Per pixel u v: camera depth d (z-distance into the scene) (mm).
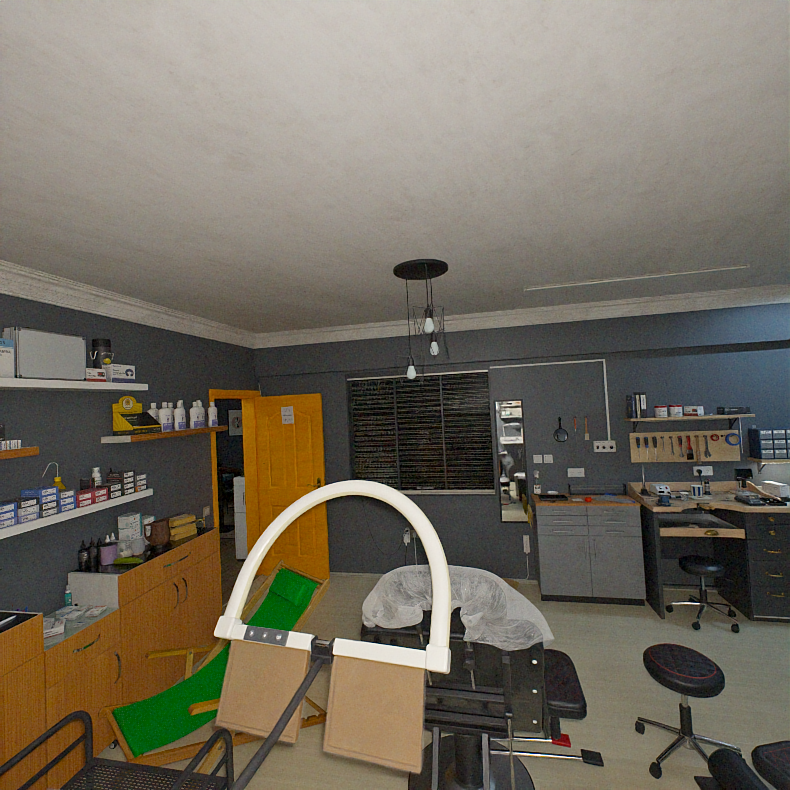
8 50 934
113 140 1252
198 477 3671
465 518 4249
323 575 4427
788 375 3679
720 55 1050
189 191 1559
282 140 1290
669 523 3617
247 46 952
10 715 1829
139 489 2779
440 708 1645
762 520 3213
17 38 906
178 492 3424
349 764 2144
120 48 942
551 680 1838
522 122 1263
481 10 893
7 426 2225
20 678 1874
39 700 1946
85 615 2289
